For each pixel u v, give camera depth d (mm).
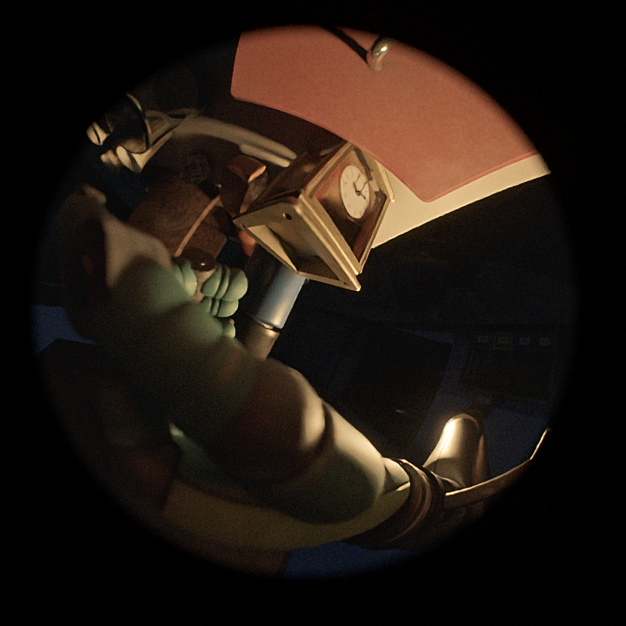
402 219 189
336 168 87
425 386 6560
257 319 178
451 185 57
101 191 1466
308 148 129
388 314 2791
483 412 852
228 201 228
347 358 4300
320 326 5344
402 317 2591
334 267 117
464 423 137
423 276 837
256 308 169
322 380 4566
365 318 3758
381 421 2922
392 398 6933
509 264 544
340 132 62
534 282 402
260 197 121
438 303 991
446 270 665
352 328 4485
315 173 80
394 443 1968
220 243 465
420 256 743
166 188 229
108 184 1453
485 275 803
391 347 4346
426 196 75
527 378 568
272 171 200
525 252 368
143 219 214
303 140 135
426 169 59
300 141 137
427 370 4141
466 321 1525
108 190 1740
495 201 356
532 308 529
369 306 2877
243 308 168
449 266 632
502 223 409
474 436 102
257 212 92
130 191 1753
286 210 77
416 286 972
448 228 694
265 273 175
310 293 3848
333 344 4859
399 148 56
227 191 208
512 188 213
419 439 1594
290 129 123
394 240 891
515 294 647
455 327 1849
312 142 122
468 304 1241
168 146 153
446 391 1685
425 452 1359
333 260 107
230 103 87
